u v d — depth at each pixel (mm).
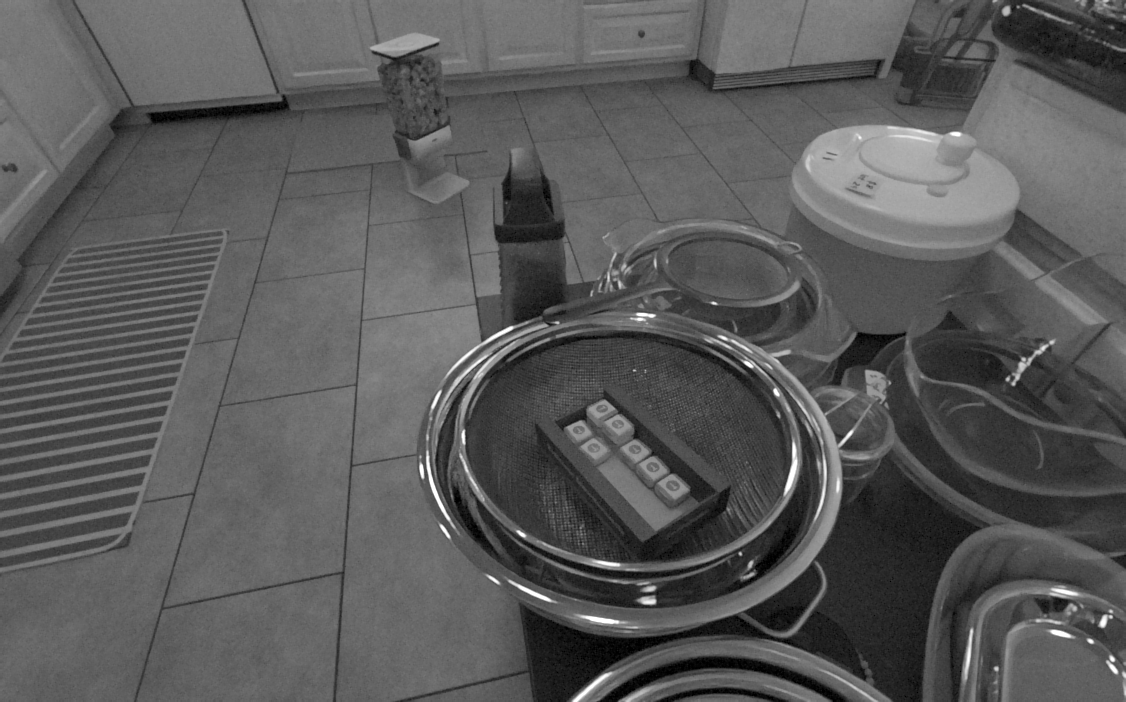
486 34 2472
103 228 1939
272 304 1654
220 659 989
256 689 956
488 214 1985
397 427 1339
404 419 1355
